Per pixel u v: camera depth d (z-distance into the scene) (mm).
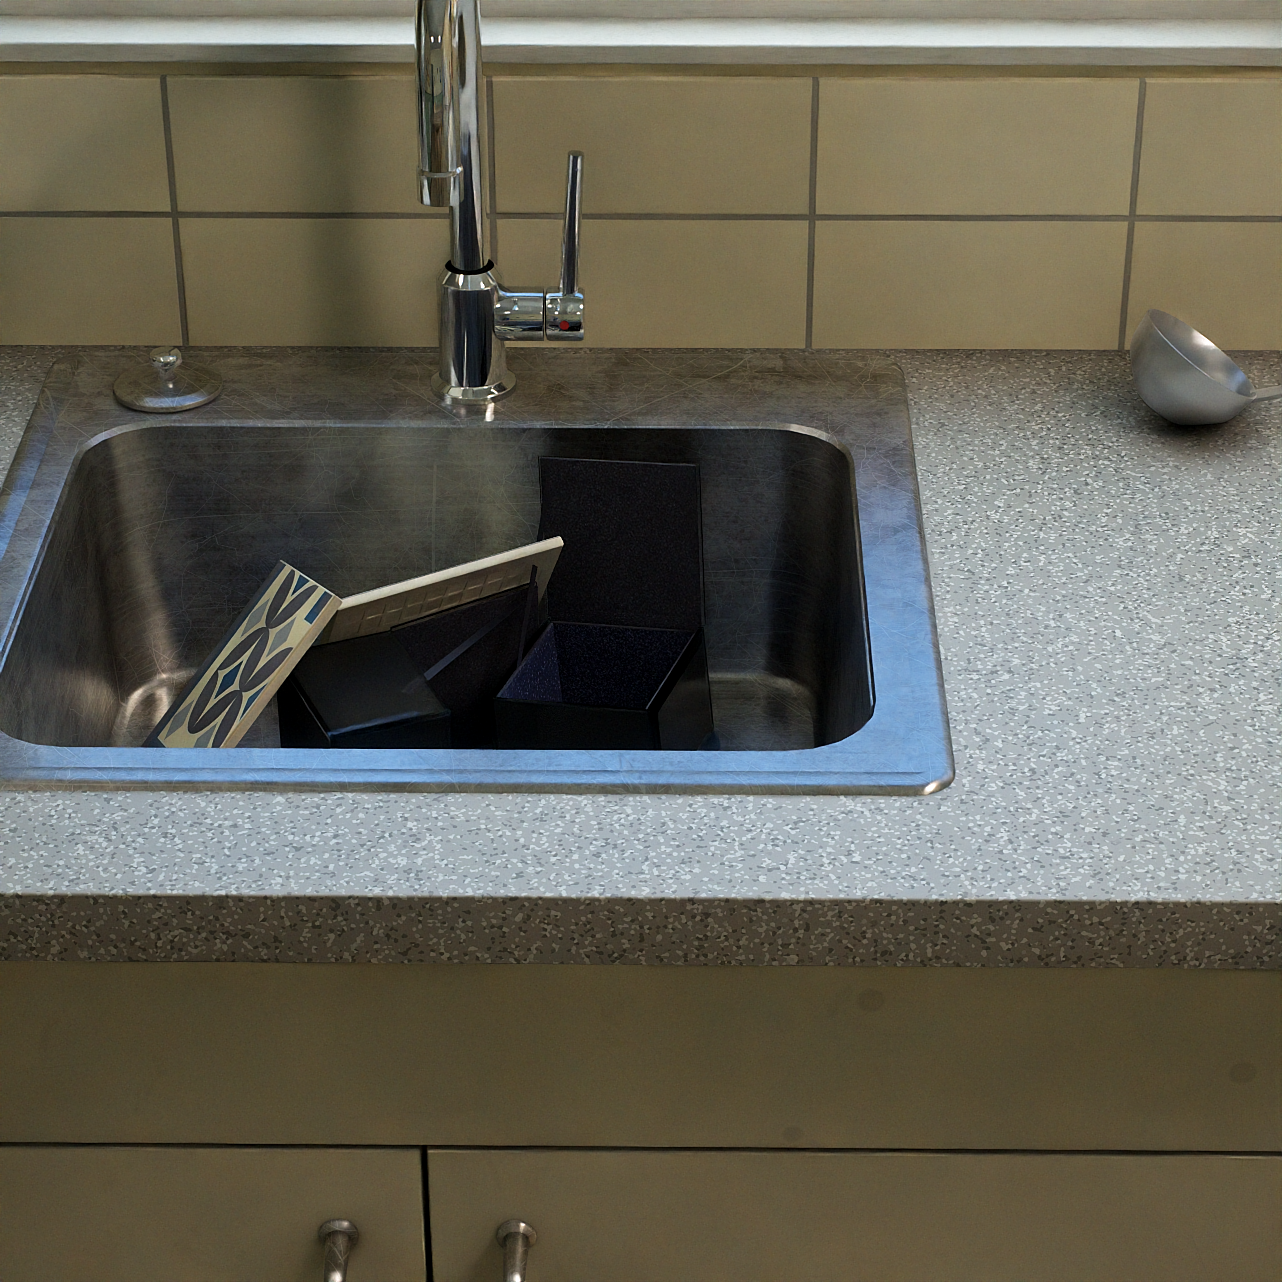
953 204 1970
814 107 1939
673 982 1568
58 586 1816
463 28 1838
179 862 1520
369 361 1998
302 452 1935
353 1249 1658
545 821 1550
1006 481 1862
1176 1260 1655
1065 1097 1601
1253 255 1985
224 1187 1638
